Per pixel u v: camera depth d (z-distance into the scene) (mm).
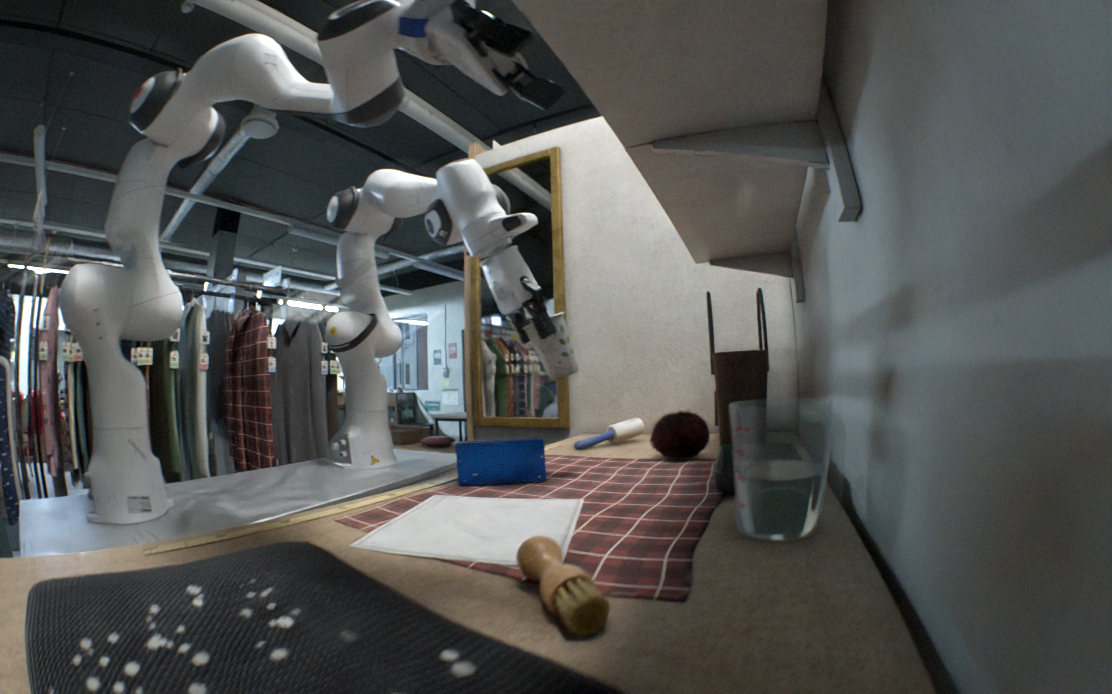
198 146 456
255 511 519
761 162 493
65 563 144
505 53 296
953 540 166
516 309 715
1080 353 68
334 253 6745
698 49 292
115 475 332
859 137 301
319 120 2993
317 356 1487
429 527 475
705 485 620
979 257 143
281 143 3174
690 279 1283
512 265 690
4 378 488
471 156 1676
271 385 1682
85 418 671
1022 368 111
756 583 299
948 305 189
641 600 297
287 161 3528
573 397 1436
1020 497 104
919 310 239
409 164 4132
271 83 419
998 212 116
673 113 398
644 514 520
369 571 339
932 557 192
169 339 907
